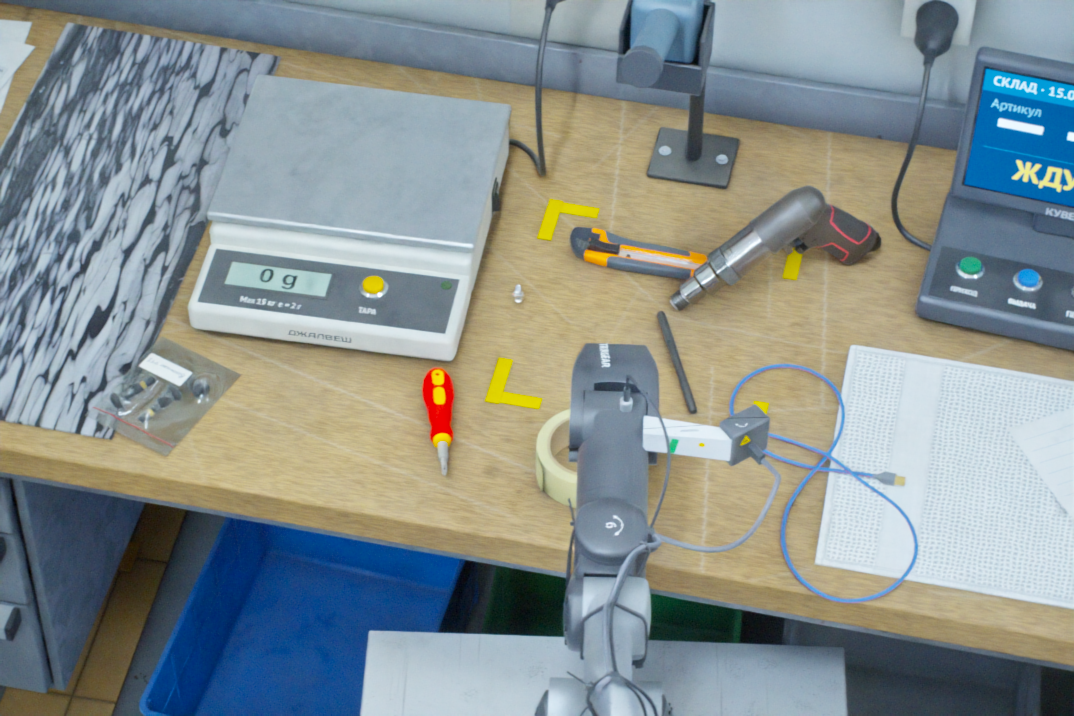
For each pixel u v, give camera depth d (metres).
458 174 2.827
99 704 3.357
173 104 3.012
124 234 2.870
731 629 3.427
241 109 3.007
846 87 2.950
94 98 3.017
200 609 3.296
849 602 2.540
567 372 2.741
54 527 2.914
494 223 2.889
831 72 2.960
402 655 2.660
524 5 2.987
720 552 2.582
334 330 2.729
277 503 2.634
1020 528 2.601
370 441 2.676
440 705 2.619
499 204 2.857
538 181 2.934
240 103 3.014
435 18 3.031
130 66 3.055
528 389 2.725
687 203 2.912
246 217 2.782
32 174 2.932
